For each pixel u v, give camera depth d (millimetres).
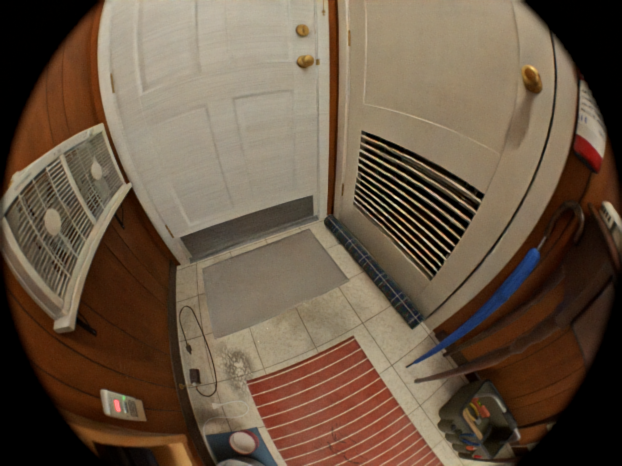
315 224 1223
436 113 412
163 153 607
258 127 745
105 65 203
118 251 464
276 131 793
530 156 204
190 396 467
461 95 312
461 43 212
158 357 453
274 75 615
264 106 694
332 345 677
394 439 346
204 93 543
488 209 363
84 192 248
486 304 331
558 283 151
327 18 481
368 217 946
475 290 435
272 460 308
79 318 180
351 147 854
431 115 431
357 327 729
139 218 682
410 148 553
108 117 357
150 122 496
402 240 1094
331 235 1145
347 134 846
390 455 292
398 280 840
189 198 791
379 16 350
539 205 207
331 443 370
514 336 288
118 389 183
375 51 472
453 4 129
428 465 198
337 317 769
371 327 723
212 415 425
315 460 313
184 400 420
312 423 437
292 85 675
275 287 883
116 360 246
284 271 952
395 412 435
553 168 147
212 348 647
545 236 194
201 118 606
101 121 348
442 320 591
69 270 161
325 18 478
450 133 396
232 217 970
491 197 345
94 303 263
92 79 199
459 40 210
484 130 302
